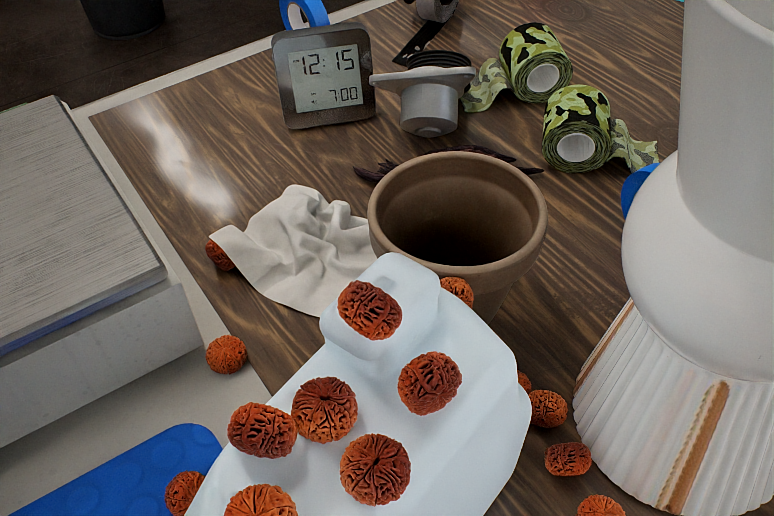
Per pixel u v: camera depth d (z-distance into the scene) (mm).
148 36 2562
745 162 283
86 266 470
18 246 484
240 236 587
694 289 333
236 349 522
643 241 356
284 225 584
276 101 737
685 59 296
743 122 272
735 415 389
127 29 2524
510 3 841
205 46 2507
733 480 422
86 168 533
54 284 462
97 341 475
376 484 288
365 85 687
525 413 418
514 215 518
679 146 331
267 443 296
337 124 710
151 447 490
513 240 521
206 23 2603
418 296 341
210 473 316
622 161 659
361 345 324
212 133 708
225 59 792
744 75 258
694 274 332
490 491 424
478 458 364
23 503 472
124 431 503
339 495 304
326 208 603
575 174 651
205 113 729
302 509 300
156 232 626
